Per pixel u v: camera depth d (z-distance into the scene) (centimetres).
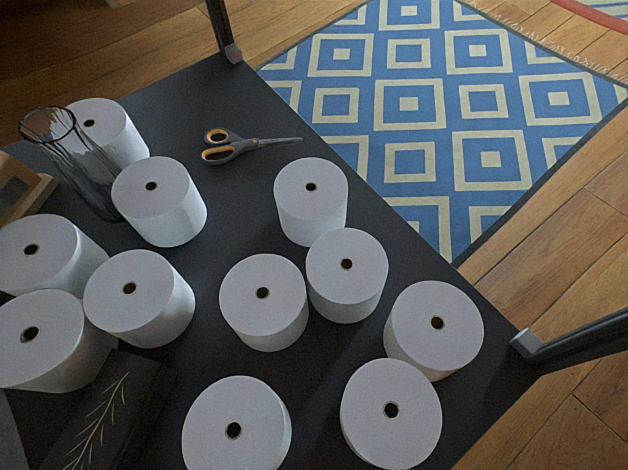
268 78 194.4
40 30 208.7
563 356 53.8
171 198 62.9
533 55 199.8
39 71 196.6
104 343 58.5
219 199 74.5
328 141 176.1
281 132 82.0
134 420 51.2
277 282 56.2
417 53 201.8
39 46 203.7
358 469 54.3
